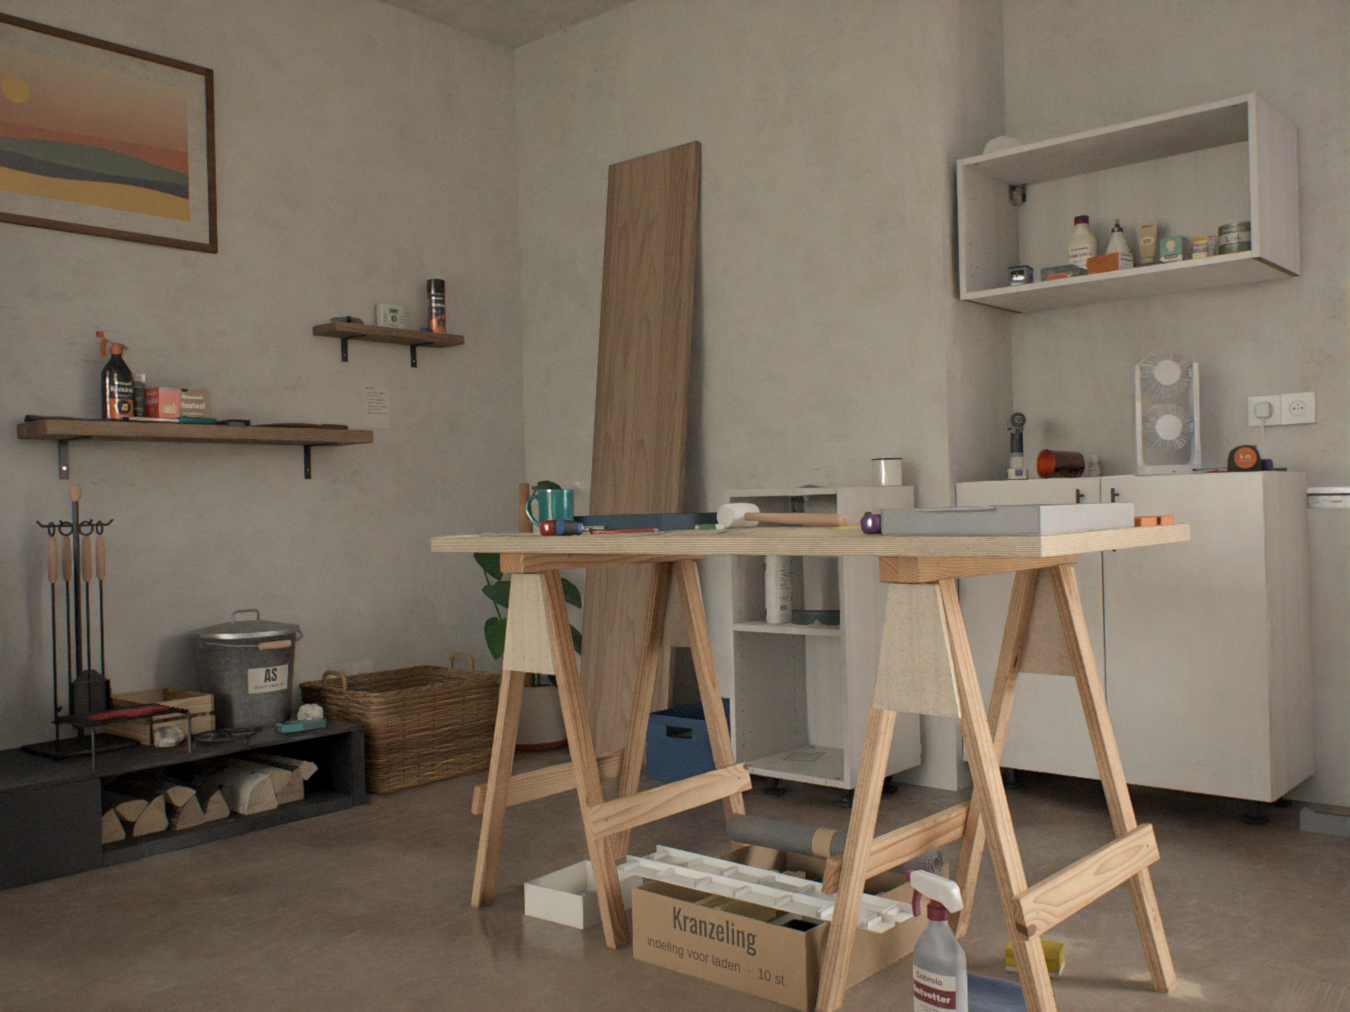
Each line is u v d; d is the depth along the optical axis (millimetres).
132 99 3502
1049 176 3586
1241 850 2801
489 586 4148
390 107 4195
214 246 3674
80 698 3159
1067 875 1828
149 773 3496
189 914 2541
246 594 3751
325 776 3519
